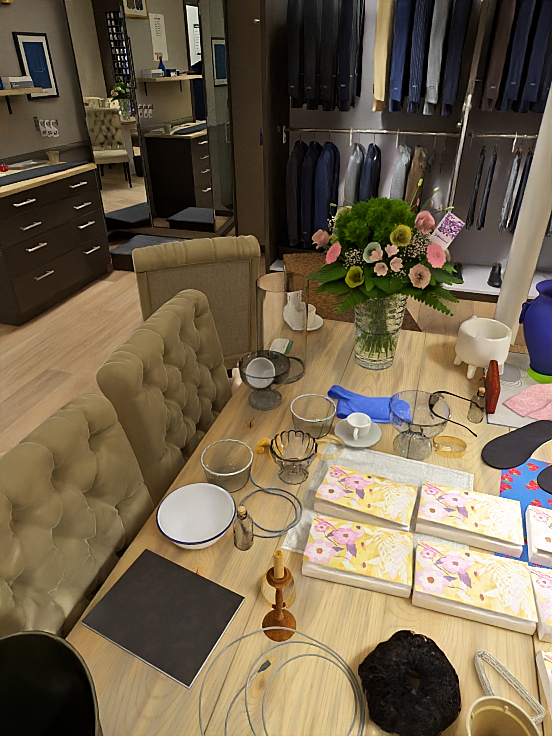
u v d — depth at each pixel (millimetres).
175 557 985
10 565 848
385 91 3477
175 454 1381
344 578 917
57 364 3081
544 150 1672
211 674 798
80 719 597
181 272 1980
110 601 896
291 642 838
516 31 2938
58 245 3675
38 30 3861
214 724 739
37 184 3370
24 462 896
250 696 770
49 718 607
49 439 953
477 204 3962
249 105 4164
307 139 4111
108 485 1090
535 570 917
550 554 947
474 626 862
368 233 1341
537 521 1007
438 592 867
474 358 1475
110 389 1213
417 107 3680
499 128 3660
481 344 1446
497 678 790
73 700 586
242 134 4302
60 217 3650
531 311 1464
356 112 3898
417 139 3862
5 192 3134
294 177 3762
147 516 1211
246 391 1470
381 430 1313
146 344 1275
